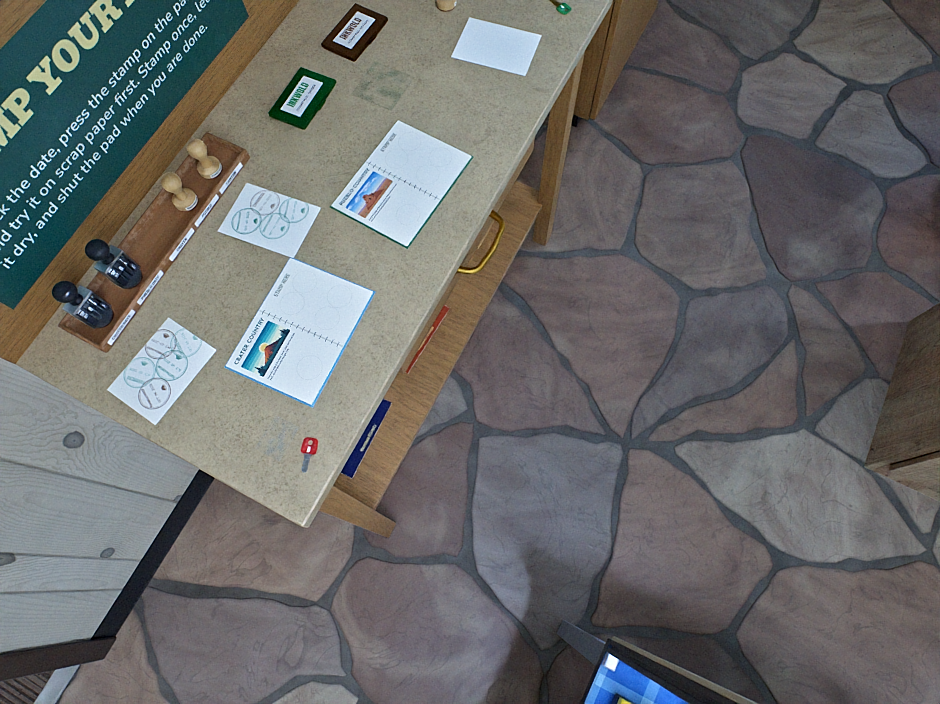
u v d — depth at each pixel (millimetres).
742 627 1650
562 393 1866
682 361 1891
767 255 2004
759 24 2310
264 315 979
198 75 1048
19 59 770
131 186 1023
